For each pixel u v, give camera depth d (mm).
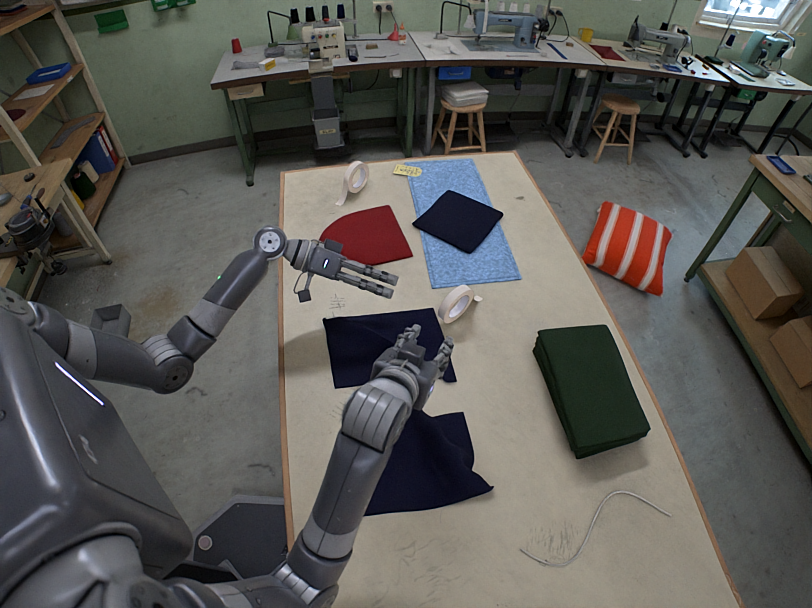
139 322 1992
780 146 3338
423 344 919
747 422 1685
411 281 1030
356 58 2140
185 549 423
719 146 3301
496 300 999
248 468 1581
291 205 1199
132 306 2053
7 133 1560
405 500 720
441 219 1144
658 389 1810
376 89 2717
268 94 2729
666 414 1732
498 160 1358
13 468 254
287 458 762
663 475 737
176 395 1758
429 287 1019
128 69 2305
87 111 2433
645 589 607
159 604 271
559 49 2435
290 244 784
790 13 2710
